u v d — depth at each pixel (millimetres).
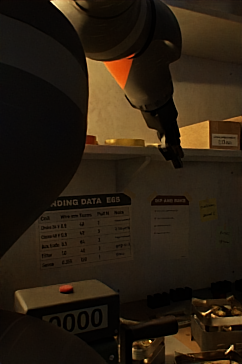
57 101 208
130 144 921
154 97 723
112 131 1086
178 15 918
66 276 1017
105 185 1074
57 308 386
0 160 185
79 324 397
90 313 403
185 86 1210
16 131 188
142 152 873
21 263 962
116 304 418
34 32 209
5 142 185
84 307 400
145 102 732
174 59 691
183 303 1086
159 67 689
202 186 1239
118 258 1088
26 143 193
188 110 1215
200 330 760
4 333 163
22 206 214
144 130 1137
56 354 164
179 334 868
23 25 205
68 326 391
